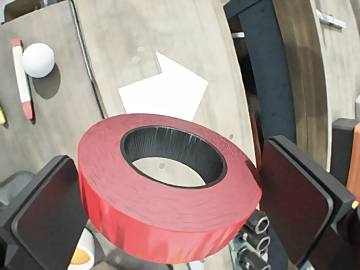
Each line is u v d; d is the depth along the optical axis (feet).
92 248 0.713
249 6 1.092
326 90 0.800
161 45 0.815
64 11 0.634
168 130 0.305
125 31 0.747
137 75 0.805
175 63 0.850
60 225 0.167
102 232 0.165
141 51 0.790
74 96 0.727
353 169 0.948
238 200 0.178
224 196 0.180
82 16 0.666
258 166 3.188
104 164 0.179
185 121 0.345
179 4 0.803
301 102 0.995
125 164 0.189
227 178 0.210
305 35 0.788
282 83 1.137
